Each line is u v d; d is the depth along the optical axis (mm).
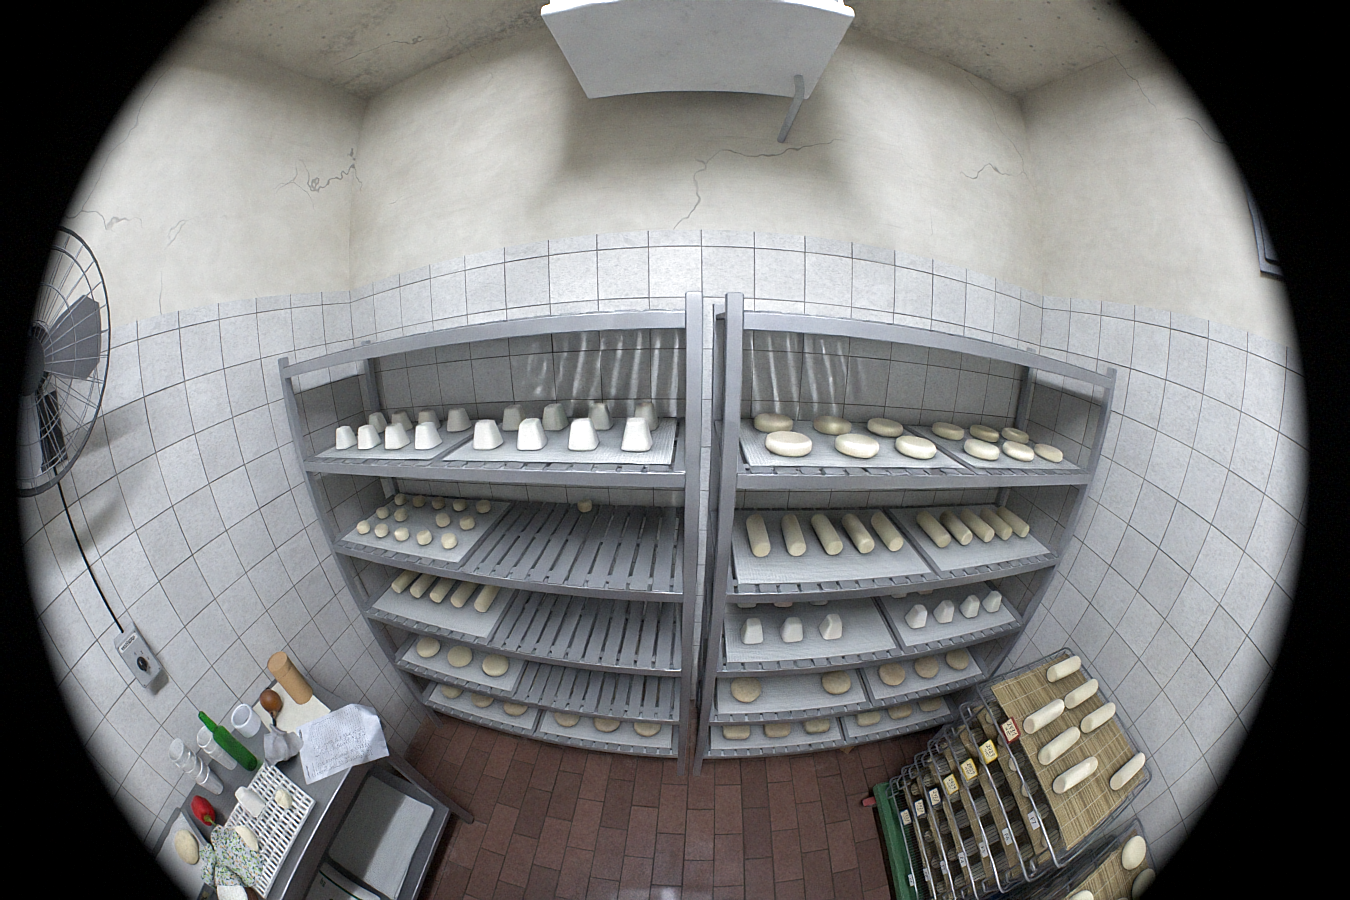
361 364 1119
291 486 829
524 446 818
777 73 521
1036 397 932
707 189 862
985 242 791
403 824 660
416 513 1124
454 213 912
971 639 849
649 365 1064
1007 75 396
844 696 1041
